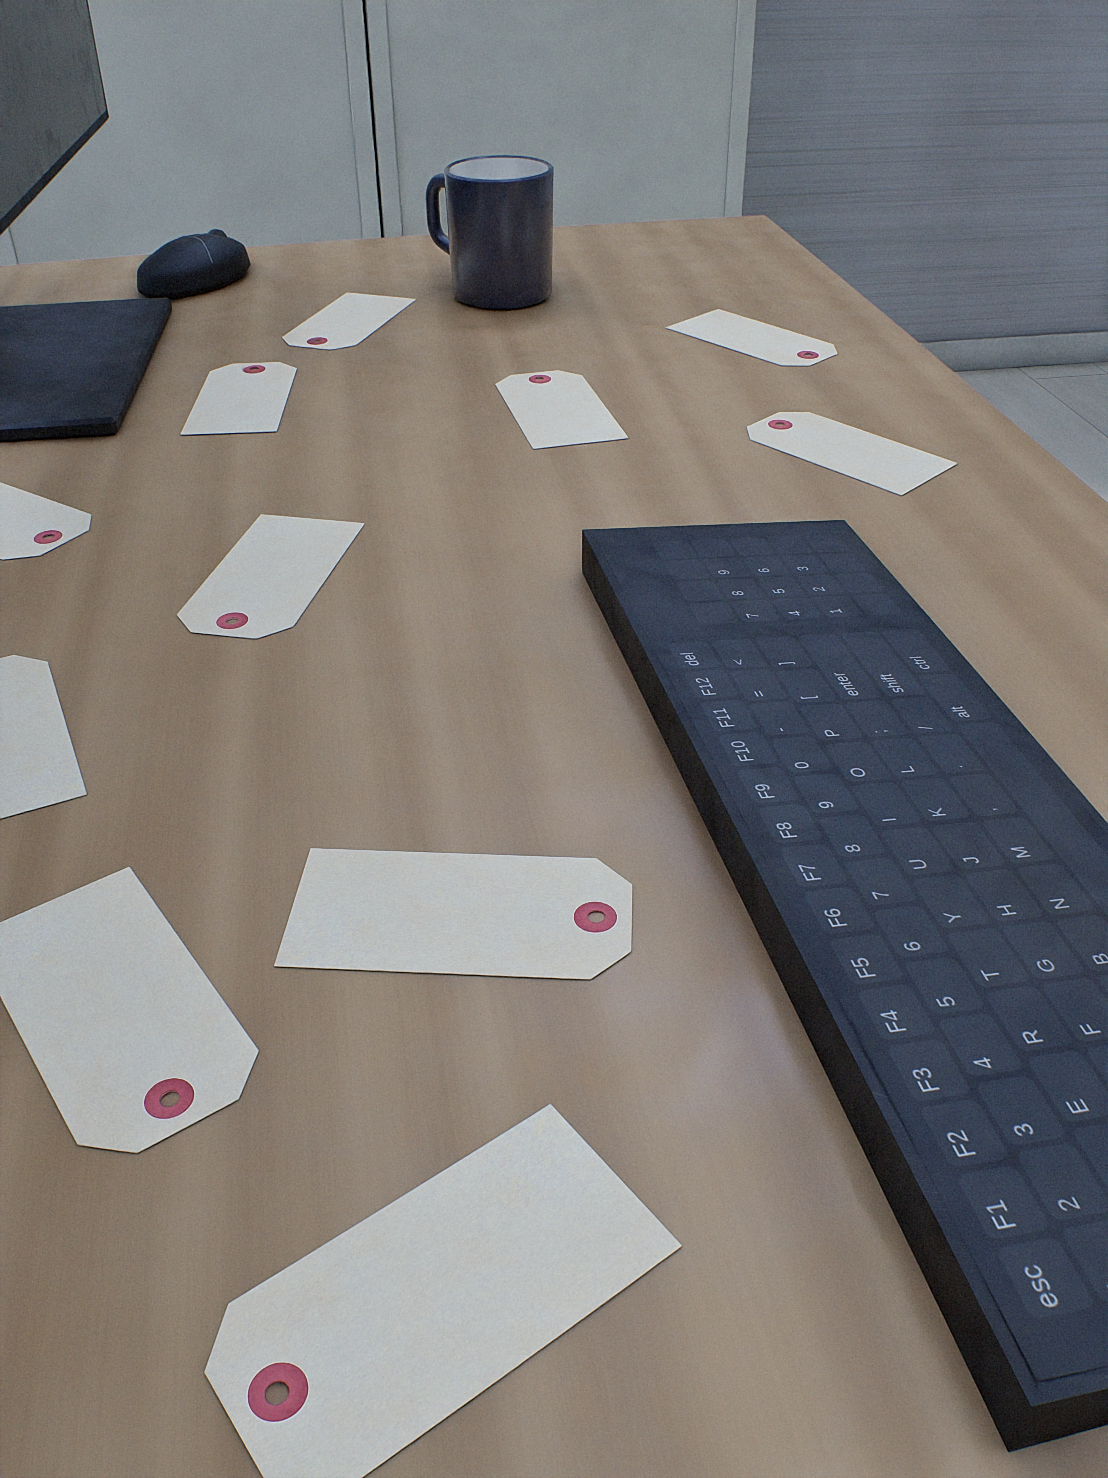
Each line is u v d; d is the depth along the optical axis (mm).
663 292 996
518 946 436
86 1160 369
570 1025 409
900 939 408
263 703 553
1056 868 441
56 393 812
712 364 870
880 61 2431
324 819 491
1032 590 625
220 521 691
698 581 592
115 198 1909
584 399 820
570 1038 405
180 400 830
